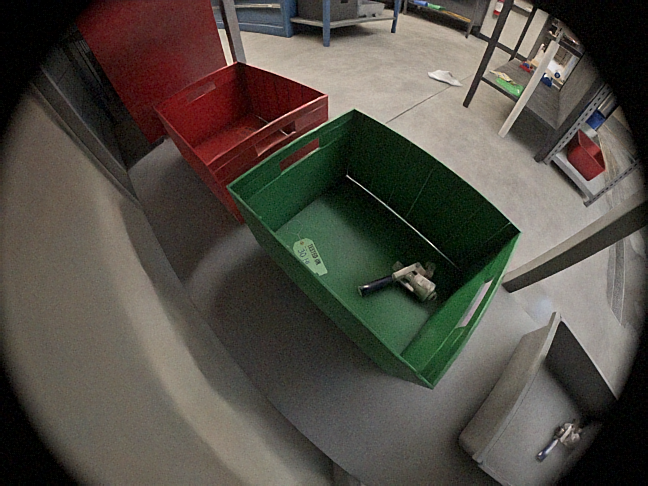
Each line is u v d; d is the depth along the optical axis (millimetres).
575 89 658
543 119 756
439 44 1691
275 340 454
